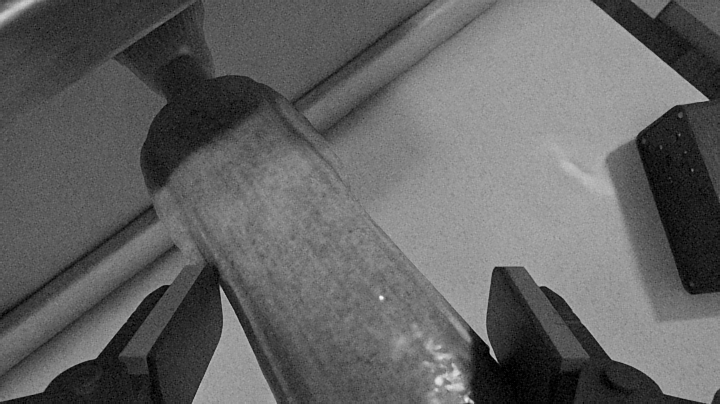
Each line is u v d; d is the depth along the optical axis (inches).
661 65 17.46
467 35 18.24
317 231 4.41
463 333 4.17
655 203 16.01
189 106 5.12
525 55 17.87
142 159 5.14
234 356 15.28
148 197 14.01
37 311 13.72
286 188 4.62
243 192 4.59
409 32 15.70
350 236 4.45
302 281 4.19
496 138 16.97
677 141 14.57
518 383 3.83
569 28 18.10
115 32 1.98
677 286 15.21
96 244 14.13
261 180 4.64
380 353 3.88
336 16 13.14
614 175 16.36
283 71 13.53
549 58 17.78
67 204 11.79
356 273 4.24
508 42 18.06
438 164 16.80
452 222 16.18
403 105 17.53
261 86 5.47
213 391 15.01
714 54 55.42
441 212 16.30
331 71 15.37
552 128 16.97
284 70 13.52
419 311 4.13
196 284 4.05
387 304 4.11
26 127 9.16
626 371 2.89
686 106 14.04
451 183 16.57
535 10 18.41
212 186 4.69
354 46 15.09
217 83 5.31
